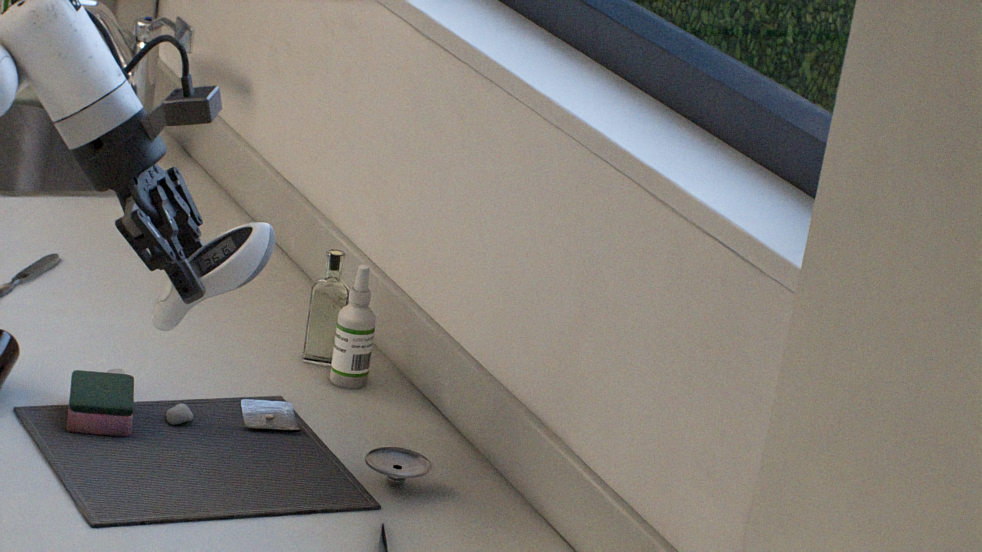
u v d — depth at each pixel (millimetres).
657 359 2225
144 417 2493
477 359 2578
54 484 2321
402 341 2720
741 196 2139
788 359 1633
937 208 1469
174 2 3482
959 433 1450
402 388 2681
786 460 1637
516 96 2434
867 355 1543
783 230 2060
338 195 2927
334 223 2940
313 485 2395
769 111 2236
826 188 1586
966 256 1442
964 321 1444
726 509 2119
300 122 3037
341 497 2378
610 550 2282
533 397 2459
